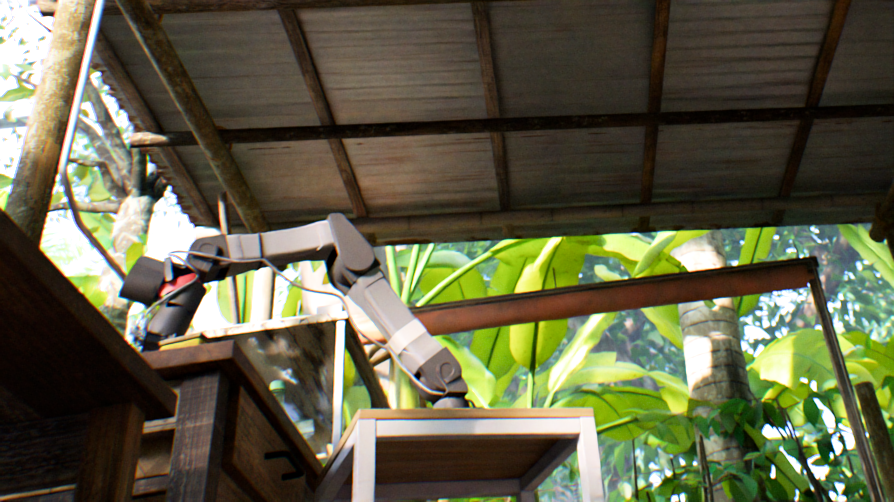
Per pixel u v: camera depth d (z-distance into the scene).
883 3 3.283
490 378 5.525
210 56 3.288
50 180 2.197
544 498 34.317
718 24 3.314
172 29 3.167
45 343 1.030
